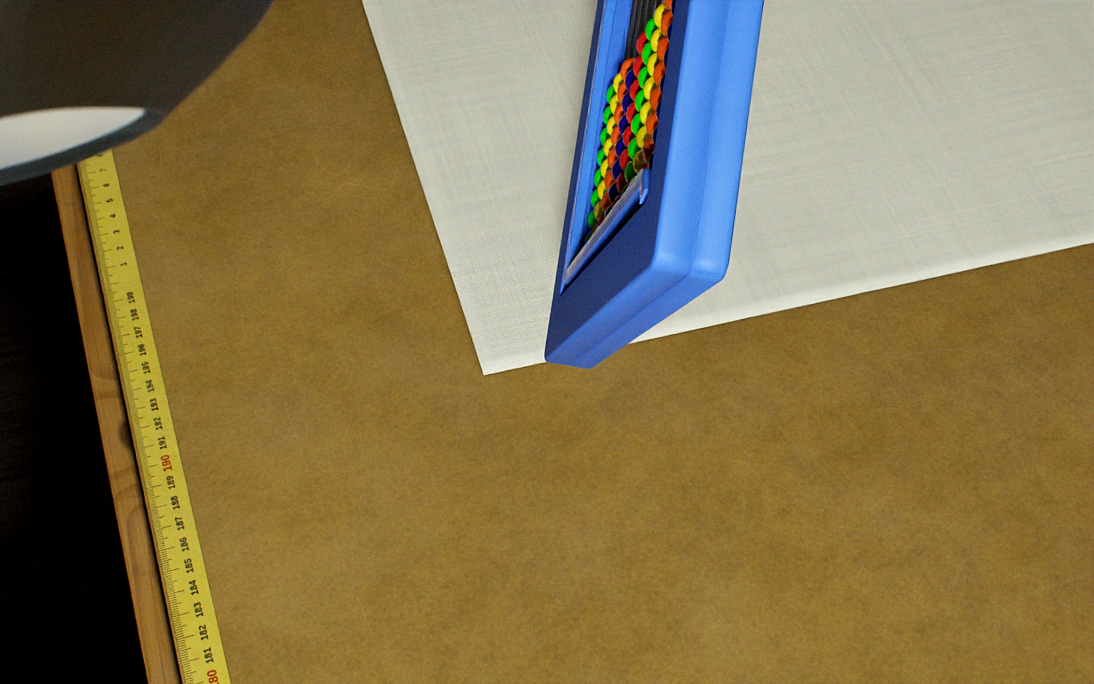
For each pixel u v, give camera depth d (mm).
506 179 707
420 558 588
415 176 706
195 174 699
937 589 592
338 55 751
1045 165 730
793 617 582
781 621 581
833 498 614
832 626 580
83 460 1535
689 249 337
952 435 636
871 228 701
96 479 1523
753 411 638
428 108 730
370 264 673
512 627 573
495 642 569
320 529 593
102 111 151
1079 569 601
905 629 581
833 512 610
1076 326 674
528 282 671
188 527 590
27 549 1473
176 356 638
